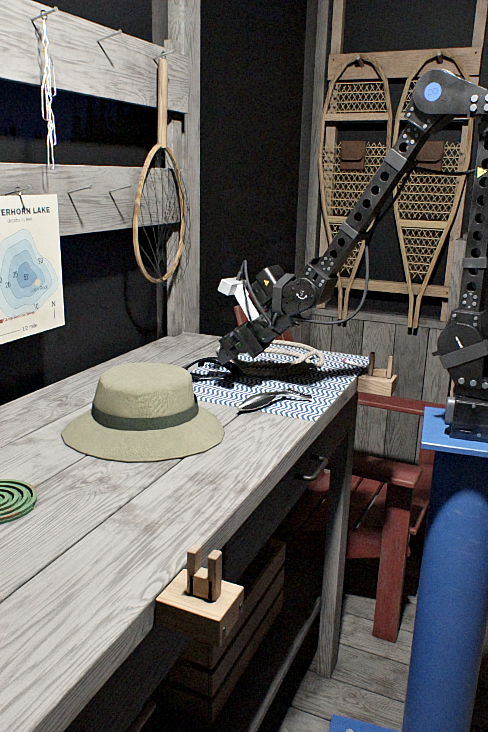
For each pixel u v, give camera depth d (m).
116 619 0.620
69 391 1.252
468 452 1.001
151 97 1.404
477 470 1.030
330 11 2.531
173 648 0.769
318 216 2.754
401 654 1.826
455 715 1.172
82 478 0.901
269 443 1.033
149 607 0.648
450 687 1.153
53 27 1.104
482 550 1.072
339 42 2.515
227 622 0.646
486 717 1.620
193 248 1.765
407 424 2.801
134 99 1.348
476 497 1.043
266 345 1.273
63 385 1.286
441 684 1.156
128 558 0.718
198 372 1.387
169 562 0.712
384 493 2.053
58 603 0.641
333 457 1.554
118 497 0.851
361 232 1.117
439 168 2.407
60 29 1.120
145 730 1.275
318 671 1.738
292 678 1.730
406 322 2.684
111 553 0.726
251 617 1.403
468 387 1.033
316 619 1.961
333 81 2.496
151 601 0.651
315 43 2.555
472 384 1.017
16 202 1.044
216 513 0.817
